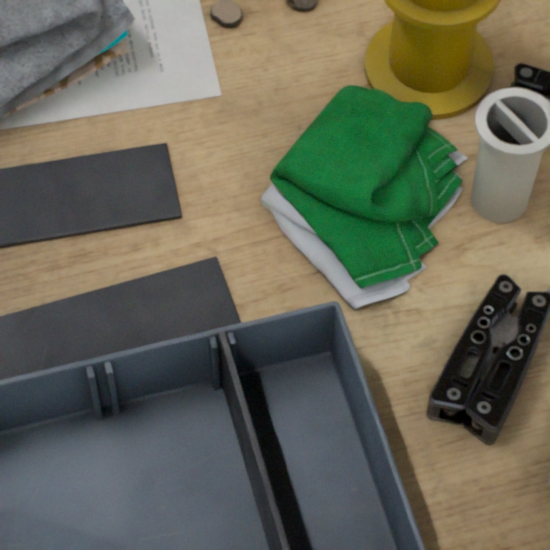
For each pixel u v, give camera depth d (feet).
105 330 3.299
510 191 3.358
